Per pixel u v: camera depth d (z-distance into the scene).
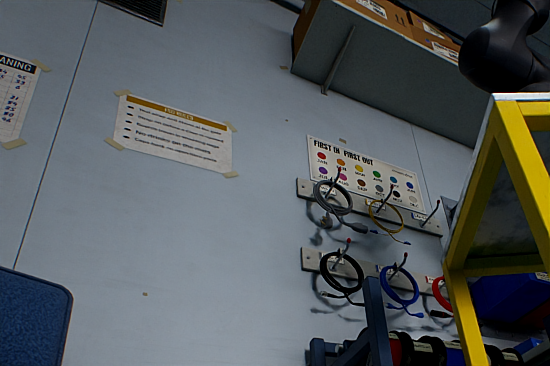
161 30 1.531
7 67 1.169
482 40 0.918
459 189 1.971
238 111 1.520
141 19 1.509
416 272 1.540
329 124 1.737
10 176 1.035
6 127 1.087
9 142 1.072
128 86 1.338
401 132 1.968
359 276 1.329
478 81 0.967
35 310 0.728
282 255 1.309
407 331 1.403
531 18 0.955
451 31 2.211
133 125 1.275
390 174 1.764
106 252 1.057
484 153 0.691
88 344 0.941
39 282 0.764
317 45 1.703
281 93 1.685
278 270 1.276
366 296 0.952
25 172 1.056
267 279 1.242
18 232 0.983
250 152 1.452
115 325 0.987
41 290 0.753
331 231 1.456
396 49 1.758
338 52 1.736
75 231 1.046
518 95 0.650
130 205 1.148
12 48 1.206
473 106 2.020
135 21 1.490
